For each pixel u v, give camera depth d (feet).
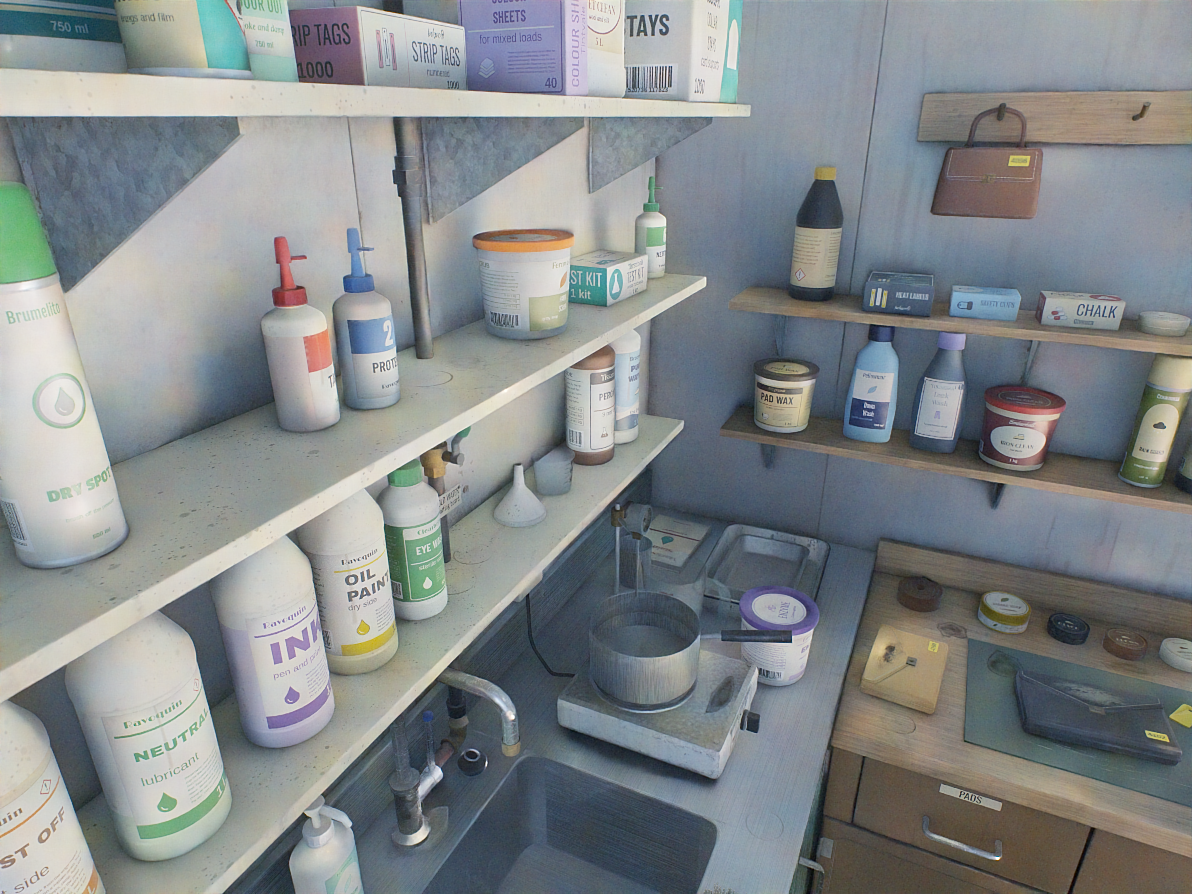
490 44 2.563
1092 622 5.145
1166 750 3.958
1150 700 4.259
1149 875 3.814
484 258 3.267
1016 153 4.236
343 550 2.570
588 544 5.306
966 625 5.115
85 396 1.634
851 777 4.370
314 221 2.691
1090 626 5.105
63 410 1.579
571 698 3.944
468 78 2.648
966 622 5.145
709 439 5.997
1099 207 4.408
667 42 3.274
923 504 5.464
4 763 1.626
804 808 3.602
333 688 2.714
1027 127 4.357
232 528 1.823
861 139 4.799
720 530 6.021
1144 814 3.729
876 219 4.927
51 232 1.890
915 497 5.470
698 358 5.792
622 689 3.830
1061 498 5.059
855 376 5.018
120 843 2.094
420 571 2.992
